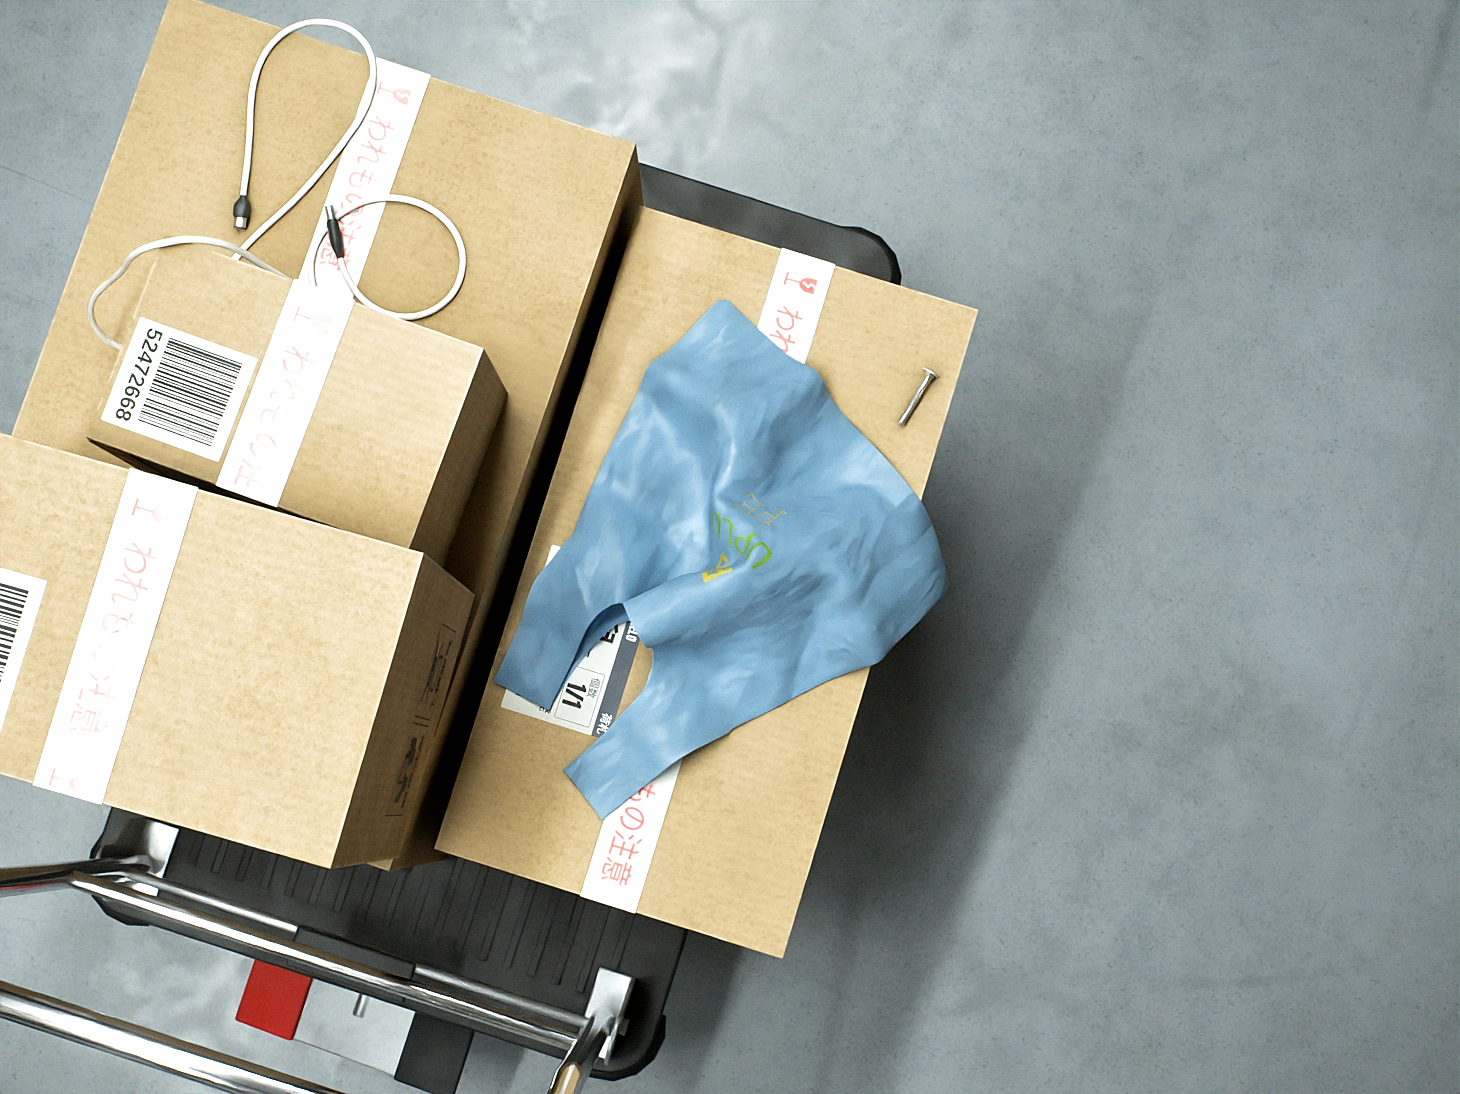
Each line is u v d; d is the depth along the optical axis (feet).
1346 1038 8.307
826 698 6.682
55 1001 5.387
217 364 5.865
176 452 5.849
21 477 5.378
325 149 6.598
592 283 6.671
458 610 6.221
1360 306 8.571
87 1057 8.277
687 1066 8.285
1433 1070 8.298
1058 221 8.597
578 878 6.627
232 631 5.345
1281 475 8.507
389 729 5.622
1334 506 8.497
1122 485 8.500
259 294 5.889
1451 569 8.476
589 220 6.581
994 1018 8.307
